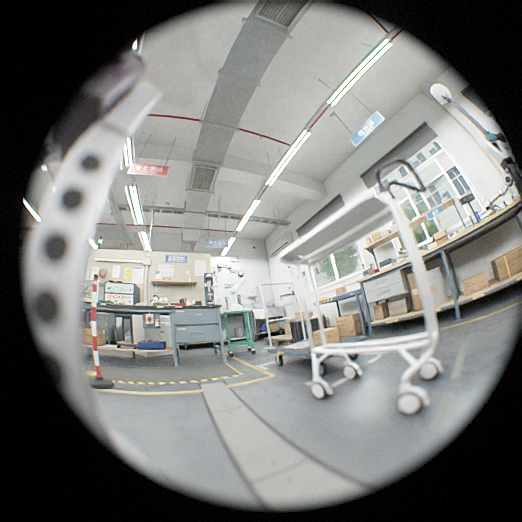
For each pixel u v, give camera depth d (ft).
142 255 8.668
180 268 9.607
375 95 6.002
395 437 0.916
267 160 10.276
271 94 6.187
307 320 3.570
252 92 4.327
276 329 16.002
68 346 0.352
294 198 14.458
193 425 1.751
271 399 2.817
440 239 4.504
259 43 2.678
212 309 7.538
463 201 3.908
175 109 5.767
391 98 5.970
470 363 1.333
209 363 6.578
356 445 1.043
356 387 2.563
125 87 0.742
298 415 2.055
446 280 5.483
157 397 2.585
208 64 4.190
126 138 0.853
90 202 0.620
